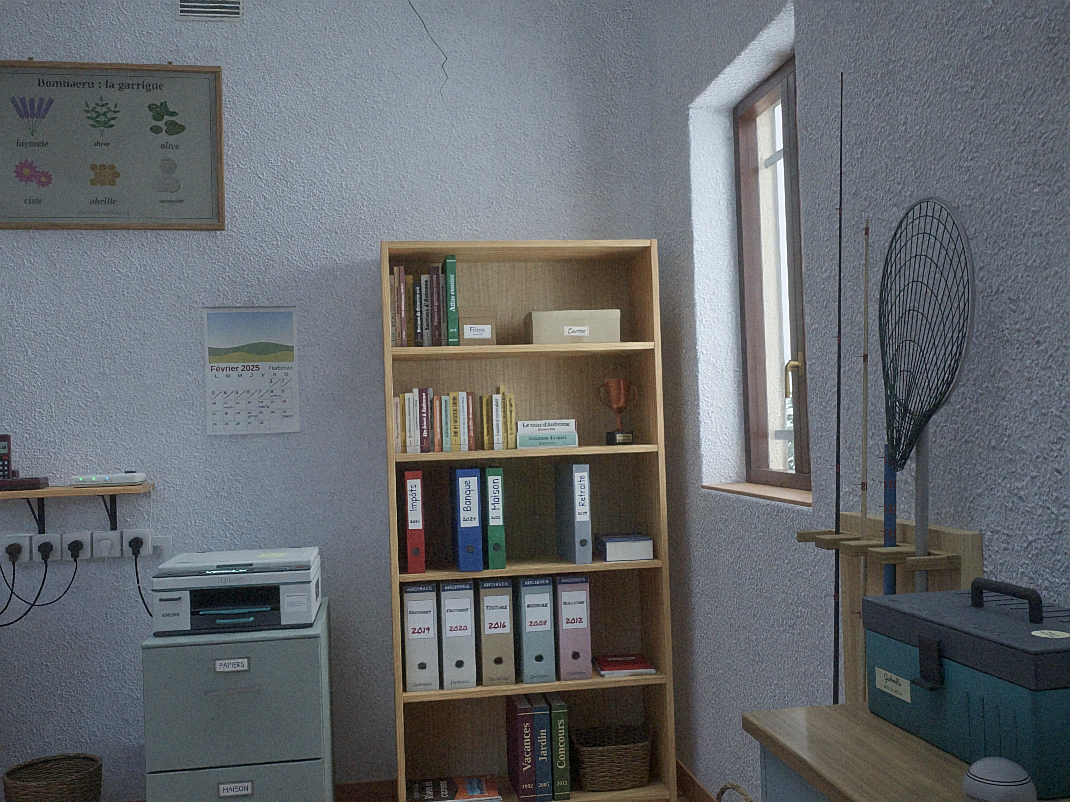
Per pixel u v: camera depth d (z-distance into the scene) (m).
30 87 3.247
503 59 3.497
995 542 1.667
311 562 2.881
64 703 3.239
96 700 3.254
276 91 3.376
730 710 2.956
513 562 3.290
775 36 2.607
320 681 2.757
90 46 3.287
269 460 3.351
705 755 3.198
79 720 3.245
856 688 2.080
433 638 3.138
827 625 2.300
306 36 3.395
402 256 3.272
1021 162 1.571
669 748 3.213
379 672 3.394
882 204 1.996
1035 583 1.570
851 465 2.160
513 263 3.465
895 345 1.794
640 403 3.418
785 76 2.792
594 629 3.486
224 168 3.346
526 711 3.165
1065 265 1.479
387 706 3.396
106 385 3.276
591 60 3.545
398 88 3.439
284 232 3.372
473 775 3.360
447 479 3.417
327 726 2.966
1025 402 1.580
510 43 3.502
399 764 3.082
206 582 2.779
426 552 3.402
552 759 3.193
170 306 3.311
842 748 1.350
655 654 3.333
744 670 2.833
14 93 3.239
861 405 2.108
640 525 3.469
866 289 1.973
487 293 3.449
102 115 3.280
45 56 3.265
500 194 3.487
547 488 3.469
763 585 2.673
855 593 2.071
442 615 3.138
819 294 2.287
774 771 1.460
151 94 3.304
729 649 2.948
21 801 2.867
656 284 3.234
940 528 1.778
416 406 3.203
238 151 3.354
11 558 3.160
